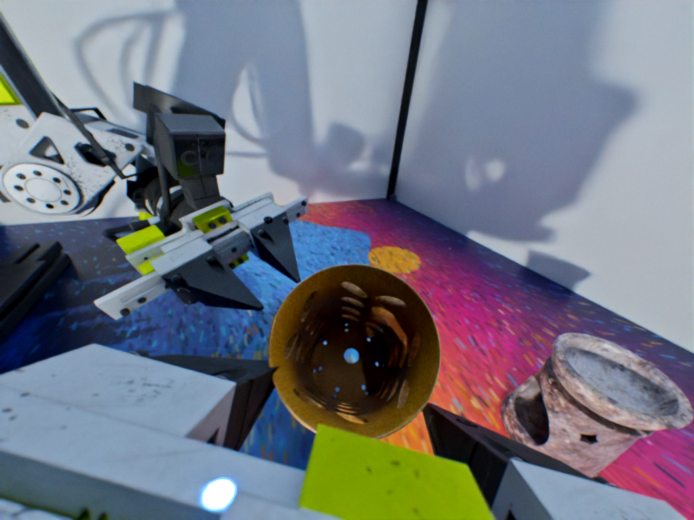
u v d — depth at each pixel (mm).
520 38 451
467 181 605
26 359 261
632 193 363
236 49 519
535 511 54
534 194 479
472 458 80
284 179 704
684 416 154
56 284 365
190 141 180
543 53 425
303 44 562
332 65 608
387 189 879
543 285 463
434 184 702
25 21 396
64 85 446
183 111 222
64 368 56
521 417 242
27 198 198
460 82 572
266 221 226
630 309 389
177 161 185
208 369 77
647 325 376
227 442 71
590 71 378
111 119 494
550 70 421
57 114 222
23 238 469
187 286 184
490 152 541
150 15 446
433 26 607
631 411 155
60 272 385
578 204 422
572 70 396
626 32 340
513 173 506
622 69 349
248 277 416
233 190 661
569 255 447
